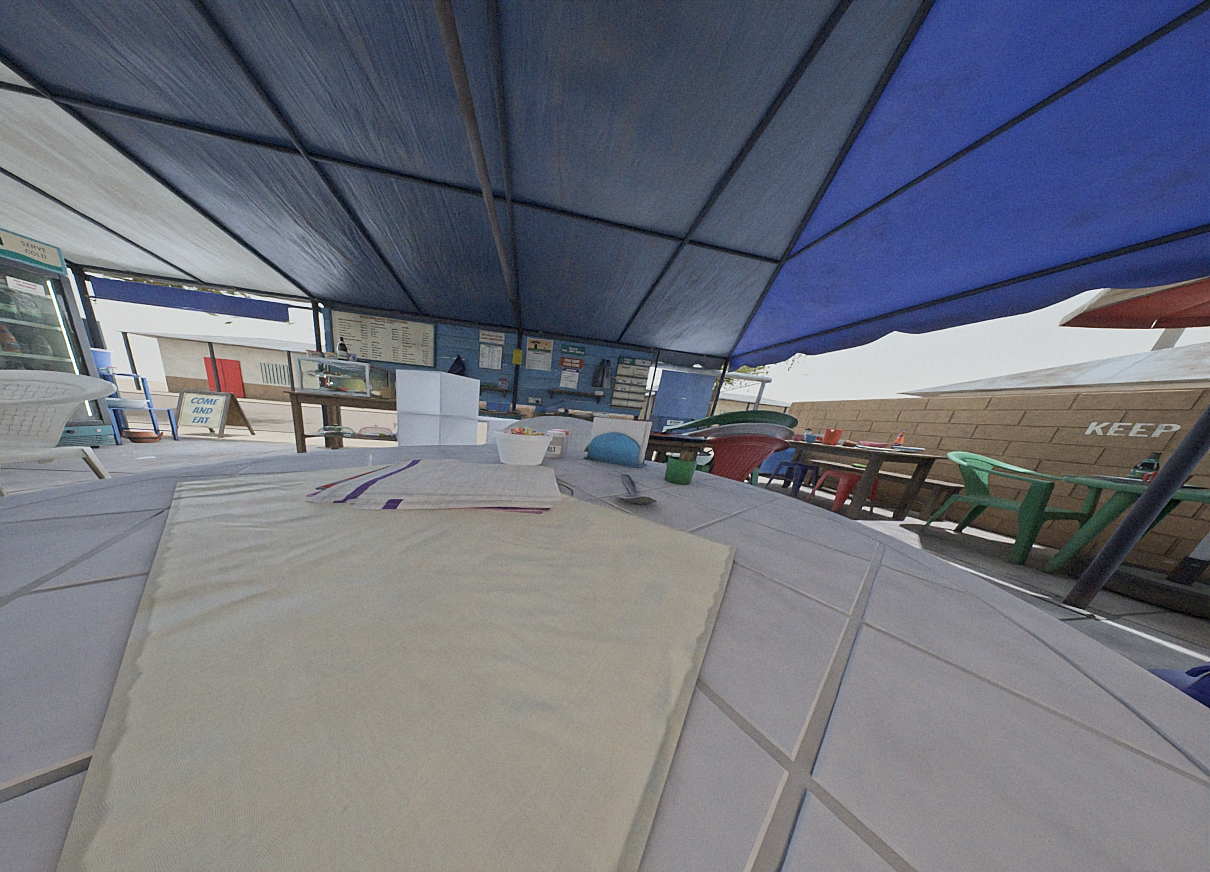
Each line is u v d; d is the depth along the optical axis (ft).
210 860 0.173
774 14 2.879
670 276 6.873
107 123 4.225
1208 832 0.233
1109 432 5.604
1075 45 2.659
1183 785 0.265
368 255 6.655
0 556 0.432
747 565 0.618
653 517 0.870
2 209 5.789
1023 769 0.267
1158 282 3.504
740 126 3.839
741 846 0.201
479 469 1.118
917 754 0.271
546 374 10.425
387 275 7.362
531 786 0.221
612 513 0.864
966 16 2.773
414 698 0.278
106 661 0.290
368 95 3.700
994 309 4.788
